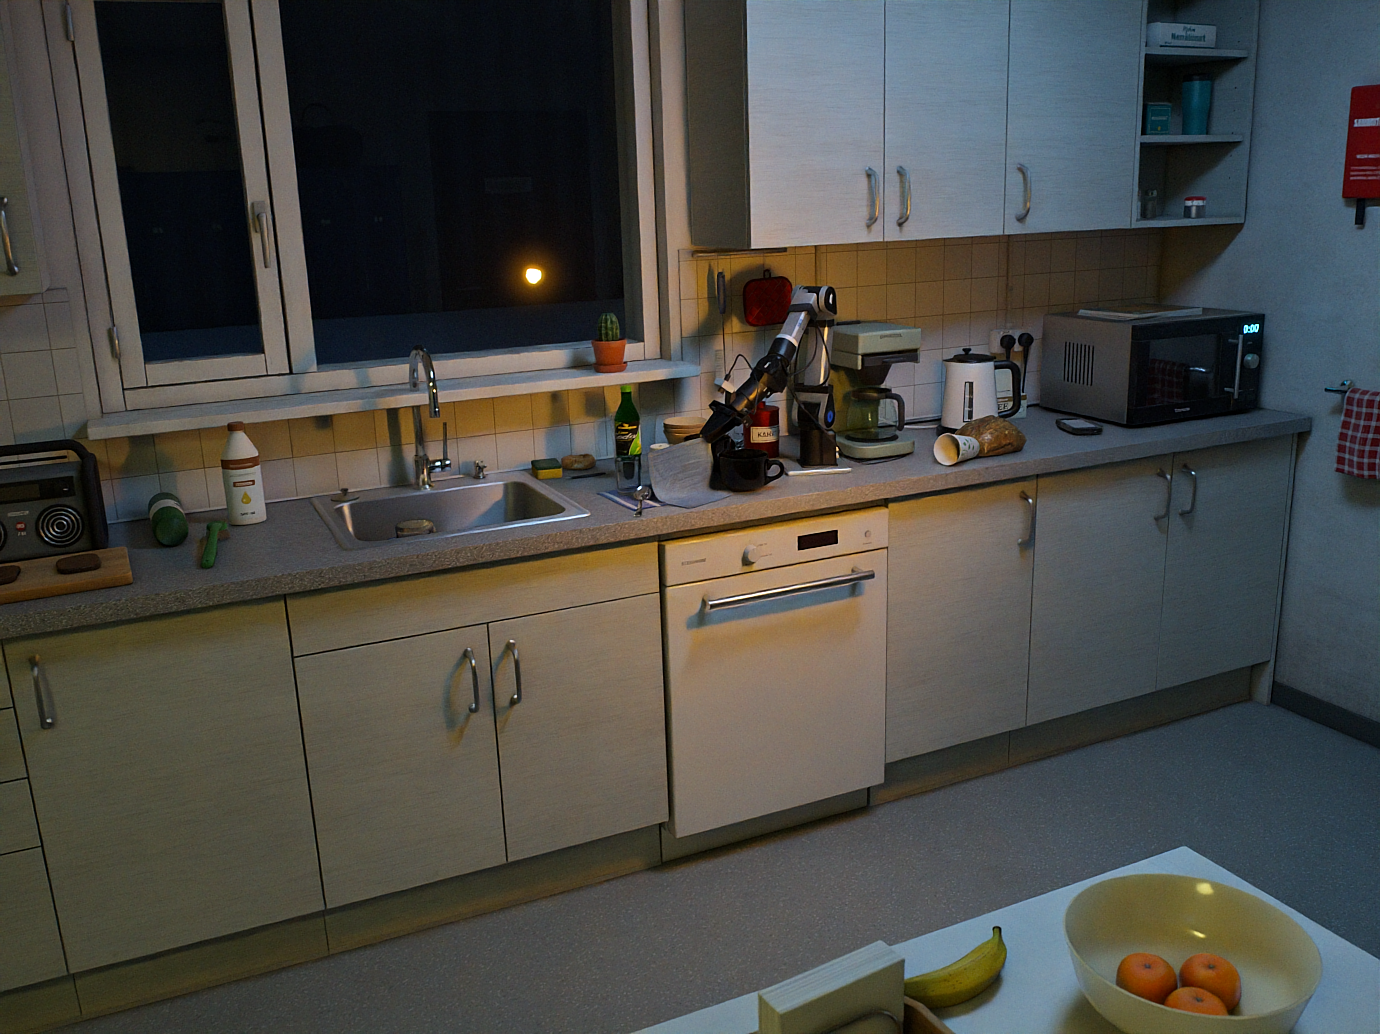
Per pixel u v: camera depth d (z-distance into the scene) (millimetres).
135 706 2281
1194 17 3571
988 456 3073
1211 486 3372
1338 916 2628
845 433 3218
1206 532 3405
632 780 2785
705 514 2663
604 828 2783
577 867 2852
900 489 2870
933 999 1268
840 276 3377
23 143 2321
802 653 2888
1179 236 3793
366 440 2925
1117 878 1337
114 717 2269
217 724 2354
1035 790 3237
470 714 2577
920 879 2843
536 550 2513
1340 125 3236
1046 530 3148
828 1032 1103
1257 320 3436
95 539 2438
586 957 2596
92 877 2318
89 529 2446
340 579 2353
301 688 2409
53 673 2206
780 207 2893
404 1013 2433
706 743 2830
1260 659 3631
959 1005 1284
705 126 3009
